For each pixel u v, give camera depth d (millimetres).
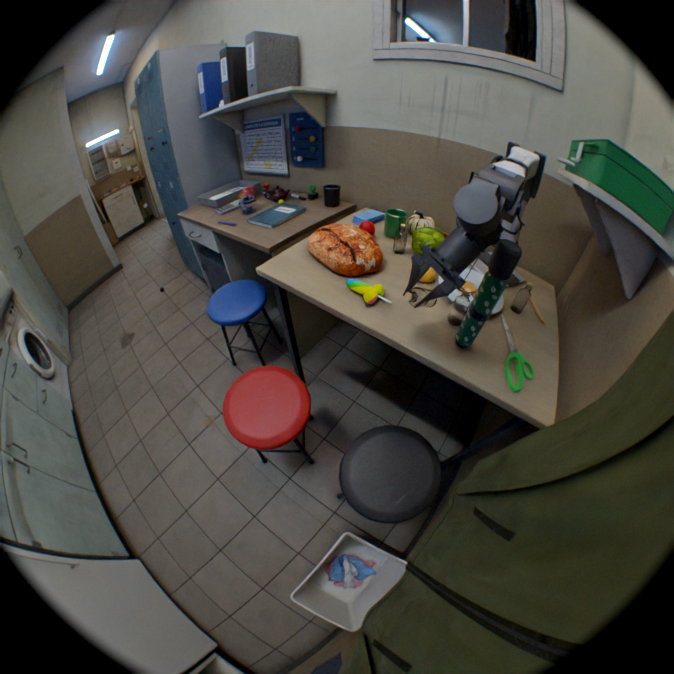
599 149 168
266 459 981
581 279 531
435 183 795
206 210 1122
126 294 1816
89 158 1686
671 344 67
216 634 341
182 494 817
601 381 294
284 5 398
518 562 116
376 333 544
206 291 1789
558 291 705
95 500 567
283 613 491
